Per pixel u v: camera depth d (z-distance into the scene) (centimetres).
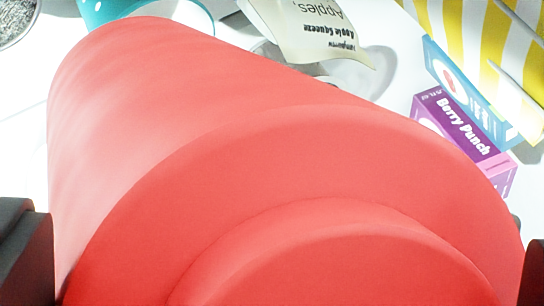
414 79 79.0
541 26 48.5
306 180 8.5
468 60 58.1
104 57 16.9
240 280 7.5
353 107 8.7
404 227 7.8
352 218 7.8
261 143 8.4
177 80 11.4
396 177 8.8
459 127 77.8
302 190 8.5
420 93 80.6
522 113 54.7
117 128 10.7
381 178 8.8
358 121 8.6
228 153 8.3
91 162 10.5
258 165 8.4
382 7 69.6
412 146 8.8
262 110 8.5
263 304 7.6
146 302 8.4
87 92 14.8
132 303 8.4
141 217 8.2
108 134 10.8
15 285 7.2
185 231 8.3
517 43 51.3
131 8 45.9
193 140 8.4
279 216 8.1
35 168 63.4
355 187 8.7
